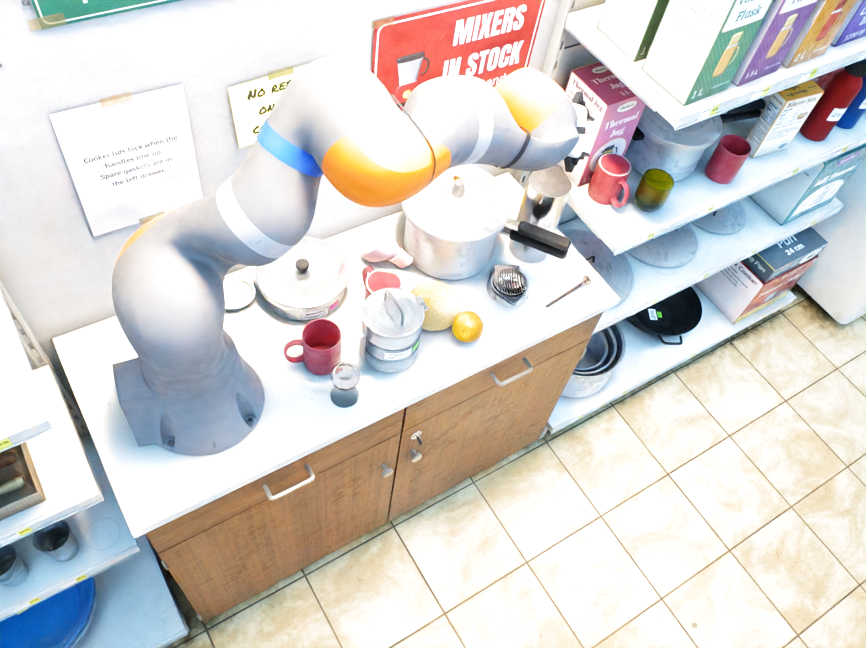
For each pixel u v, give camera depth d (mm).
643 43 1459
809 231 2586
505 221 1628
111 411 1437
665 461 2503
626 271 2199
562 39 1623
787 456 2572
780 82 1532
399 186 974
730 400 2677
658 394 2654
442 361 1594
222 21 1182
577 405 2434
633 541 2328
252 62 1271
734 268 2597
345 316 1630
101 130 1208
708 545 2351
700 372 2732
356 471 1721
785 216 2377
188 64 1208
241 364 1383
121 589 1944
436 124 1020
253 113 1350
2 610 1546
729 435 2592
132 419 1339
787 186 2326
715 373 2737
